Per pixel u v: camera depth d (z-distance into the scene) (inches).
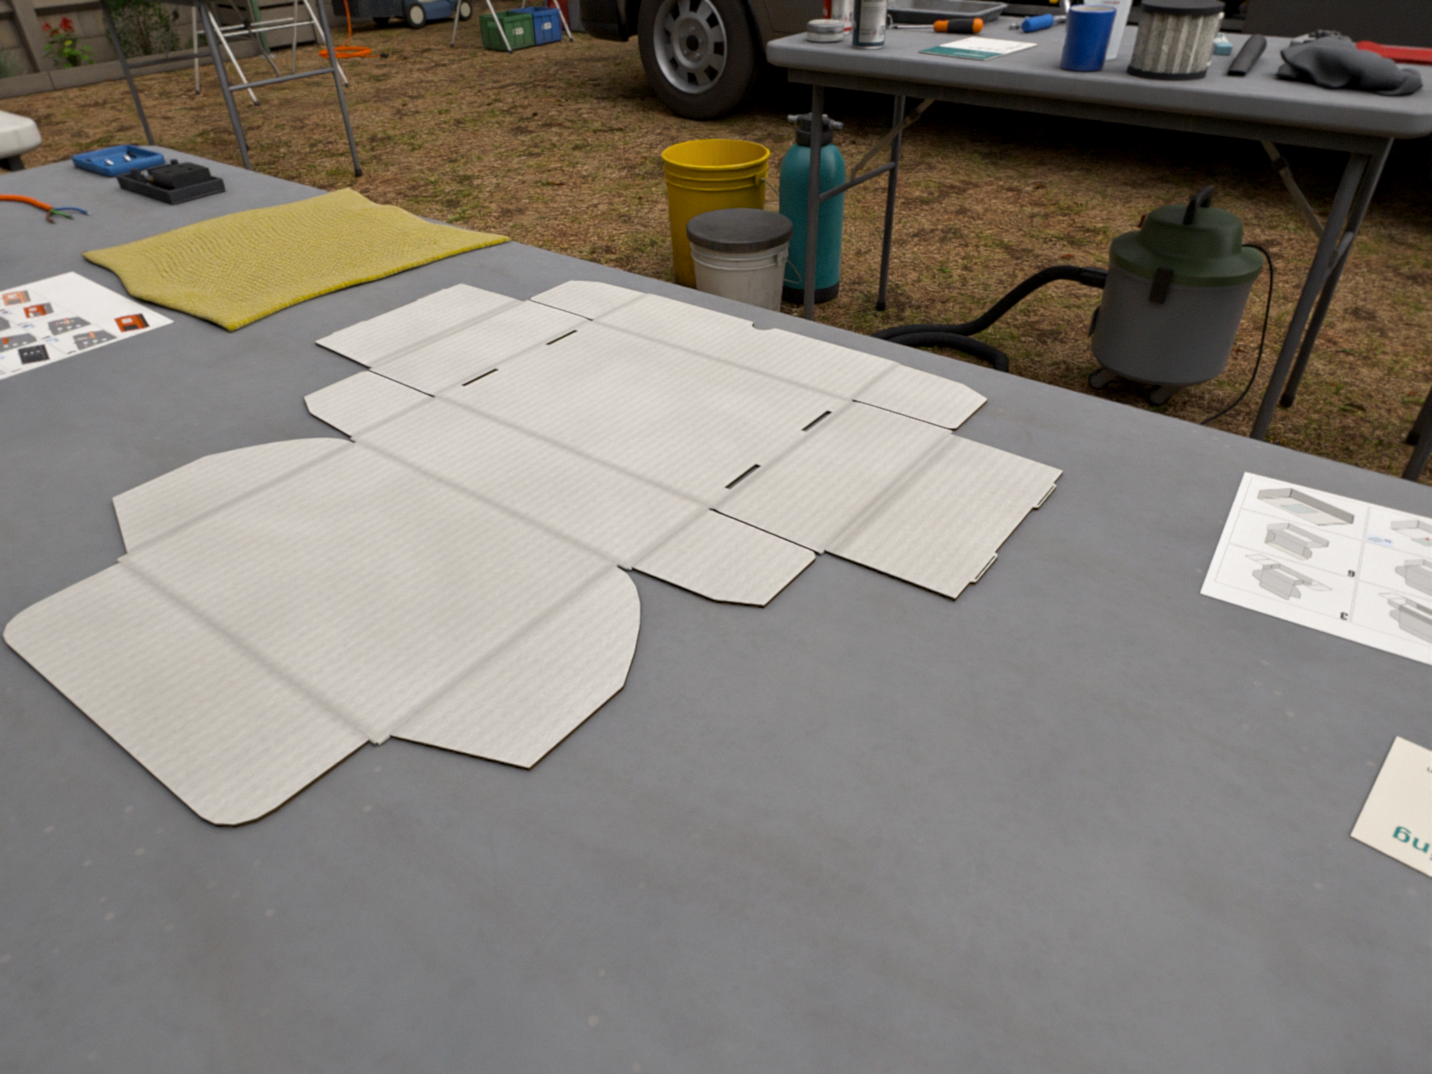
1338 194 62.60
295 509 23.78
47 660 19.45
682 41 176.59
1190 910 14.64
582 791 16.68
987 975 13.86
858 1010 13.47
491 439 26.45
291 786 16.72
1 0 224.08
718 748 17.42
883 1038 13.15
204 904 15.00
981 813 16.17
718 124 180.66
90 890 15.24
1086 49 66.16
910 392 28.30
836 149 101.87
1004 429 26.68
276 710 18.21
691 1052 13.04
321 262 38.01
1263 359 96.12
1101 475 24.67
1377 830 15.73
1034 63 70.09
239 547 22.51
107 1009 13.66
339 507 23.82
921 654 19.35
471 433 26.74
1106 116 67.44
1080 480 24.50
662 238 127.42
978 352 96.66
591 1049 13.10
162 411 28.34
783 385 28.80
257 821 16.24
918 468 24.88
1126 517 23.13
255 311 33.90
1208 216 80.75
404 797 16.63
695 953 14.21
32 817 16.42
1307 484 24.18
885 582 21.25
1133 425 26.74
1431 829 15.72
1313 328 83.18
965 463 25.03
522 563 21.83
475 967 14.08
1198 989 13.64
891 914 14.67
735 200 105.56
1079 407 27.64
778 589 20.93
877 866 15.36
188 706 18.33
